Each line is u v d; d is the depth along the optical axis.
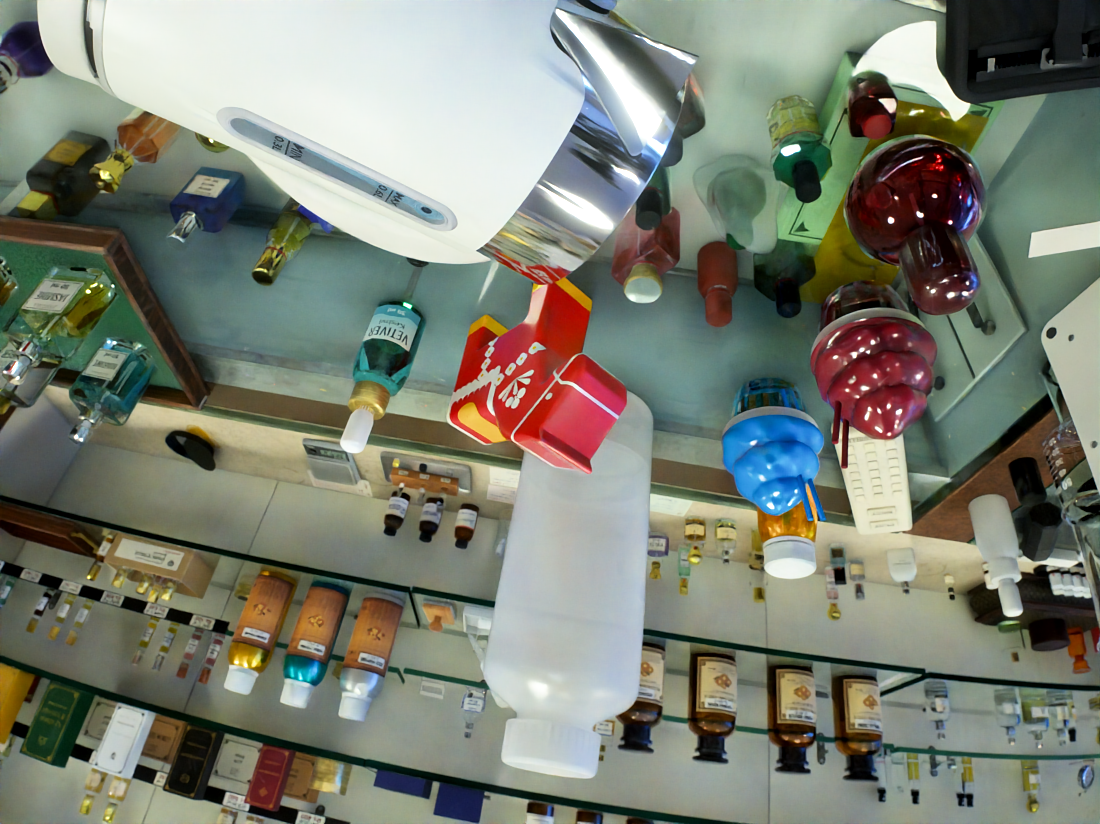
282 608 1.166
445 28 0.169
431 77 0.174
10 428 1.322
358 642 1.121
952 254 0.225
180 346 0.491
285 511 1.506
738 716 1.280
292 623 1.350
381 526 1.497
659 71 0.189
